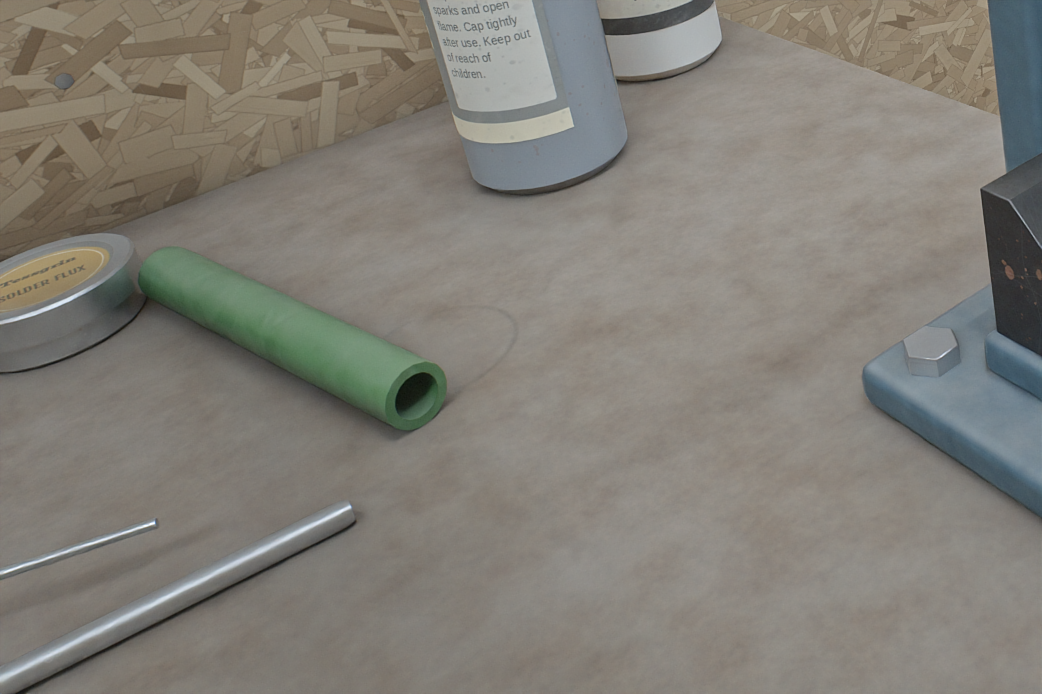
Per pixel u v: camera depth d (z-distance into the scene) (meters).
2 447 0.425
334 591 0.341
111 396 0.445
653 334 0.438
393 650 0.319
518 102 0.530
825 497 0.351
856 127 0.575
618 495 0.363
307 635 0.328
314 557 0.355
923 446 0.366
